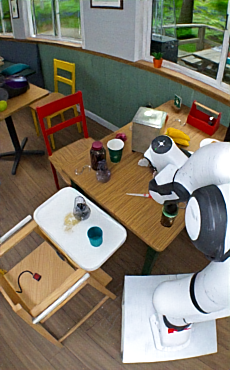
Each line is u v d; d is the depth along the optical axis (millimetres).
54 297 805
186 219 348
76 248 945
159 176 709
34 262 1088
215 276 344
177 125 1533
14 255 1665
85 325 1322
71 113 3018
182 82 1661
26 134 2730
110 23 1783
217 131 1502
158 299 516
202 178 431
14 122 2938
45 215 1056
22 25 2833
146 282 893
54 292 820
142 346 702
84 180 1198
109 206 1088
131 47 1809
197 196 330
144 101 2092
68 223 1028
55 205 1095
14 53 3419
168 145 682
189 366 1072
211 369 1025
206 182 423
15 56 3440
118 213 1061
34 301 945
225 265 324
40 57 2988
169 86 1783
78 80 2652
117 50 1943
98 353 1180
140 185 1173
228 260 319
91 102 2720
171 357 659
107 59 2102
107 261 1661
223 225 294
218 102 1526
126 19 1639
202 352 657
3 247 945
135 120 1189
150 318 776
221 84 1501
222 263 331
